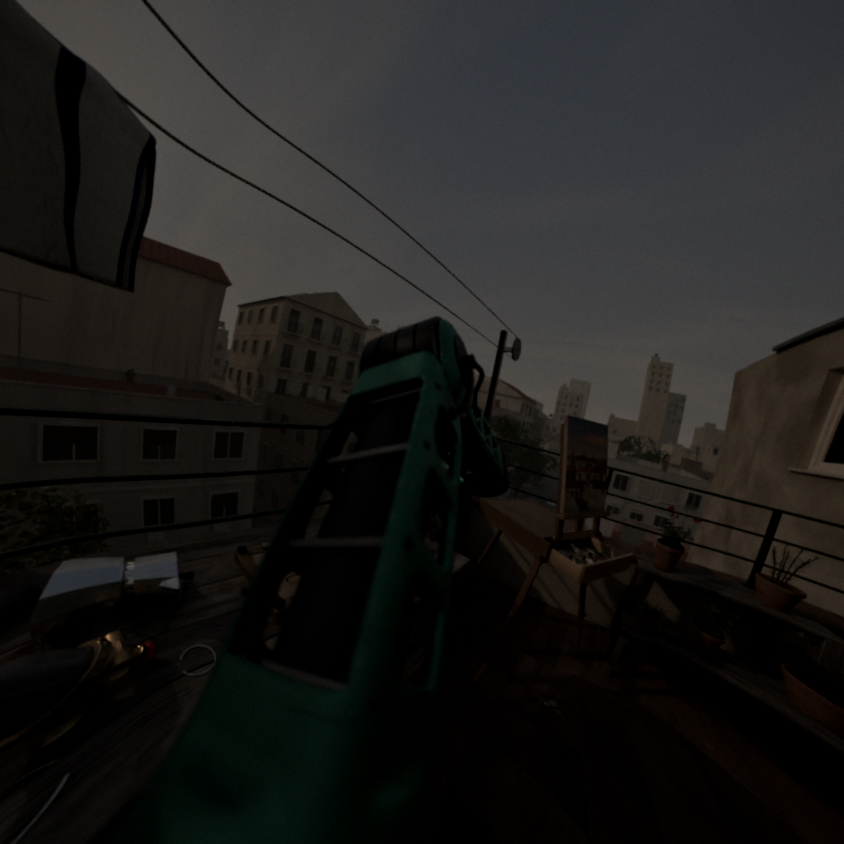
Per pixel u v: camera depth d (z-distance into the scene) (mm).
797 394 2407
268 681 83
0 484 436
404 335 273
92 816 224
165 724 270
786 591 989
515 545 2016
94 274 330
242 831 53
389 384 227
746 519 2787
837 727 829
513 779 715
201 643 387
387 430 202
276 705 75
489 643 1408
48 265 315
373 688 81
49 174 297
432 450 180
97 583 346
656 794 747
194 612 445
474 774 716
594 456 1187
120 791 233
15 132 281
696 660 974
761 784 853
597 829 658
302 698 75
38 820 224
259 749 66
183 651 359
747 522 2748
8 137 279
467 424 356
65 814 225
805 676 879
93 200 312
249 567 603
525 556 1968
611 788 733
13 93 279
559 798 690
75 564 347
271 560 141
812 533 1934
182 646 366
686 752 864
